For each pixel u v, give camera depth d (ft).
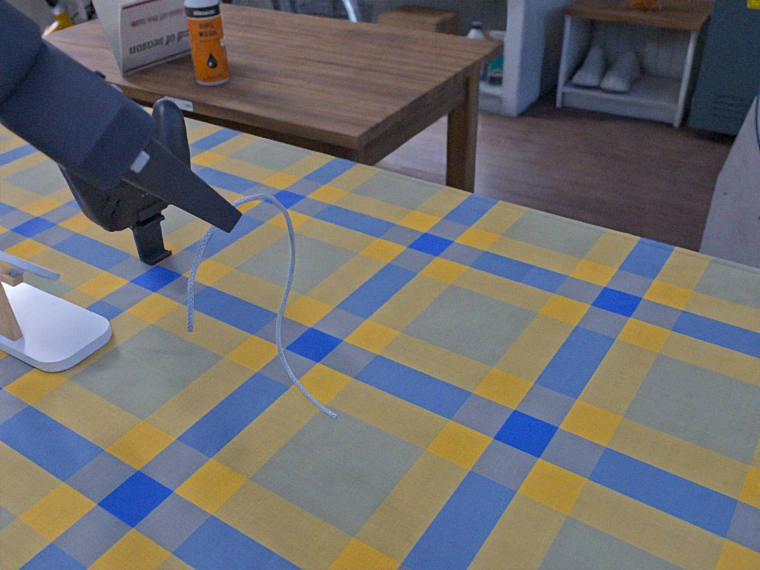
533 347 2.320
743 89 8.984
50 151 1.119
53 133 1.116
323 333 2.405
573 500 1.824
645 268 2.677
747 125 5.325
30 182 3.394
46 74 1.121
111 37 4.889
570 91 10.596
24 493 1.885
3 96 1.137
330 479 1.898
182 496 1.864
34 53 1.144
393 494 1.853
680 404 2.094
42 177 3.435
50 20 12.383
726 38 8.813
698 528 1.748
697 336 2.345
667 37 10.605
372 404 2.124
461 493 1.851
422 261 2.752
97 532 1.780
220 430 2.053
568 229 2.922
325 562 1.696
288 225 1.753
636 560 1.681
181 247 2.879
